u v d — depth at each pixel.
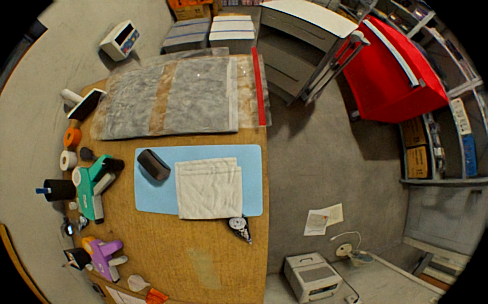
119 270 0.262
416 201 0.971
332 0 1.153
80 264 0.198
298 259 0.976
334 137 1.204
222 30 0.869
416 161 0.920
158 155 0.307
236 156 0.307
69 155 0.278
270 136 1.200
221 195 0.292
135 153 0.307
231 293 0.262
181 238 0.285
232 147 0.309
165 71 0.329
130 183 0.301
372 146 1.197
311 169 1.165
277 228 1.099
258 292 0.263
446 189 0.553
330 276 0.646
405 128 1.047
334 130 1.213
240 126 0.306
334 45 0.433
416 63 0.355
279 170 1.163
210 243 0.285
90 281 0.240
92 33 0.257
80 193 0.257
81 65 0.301
